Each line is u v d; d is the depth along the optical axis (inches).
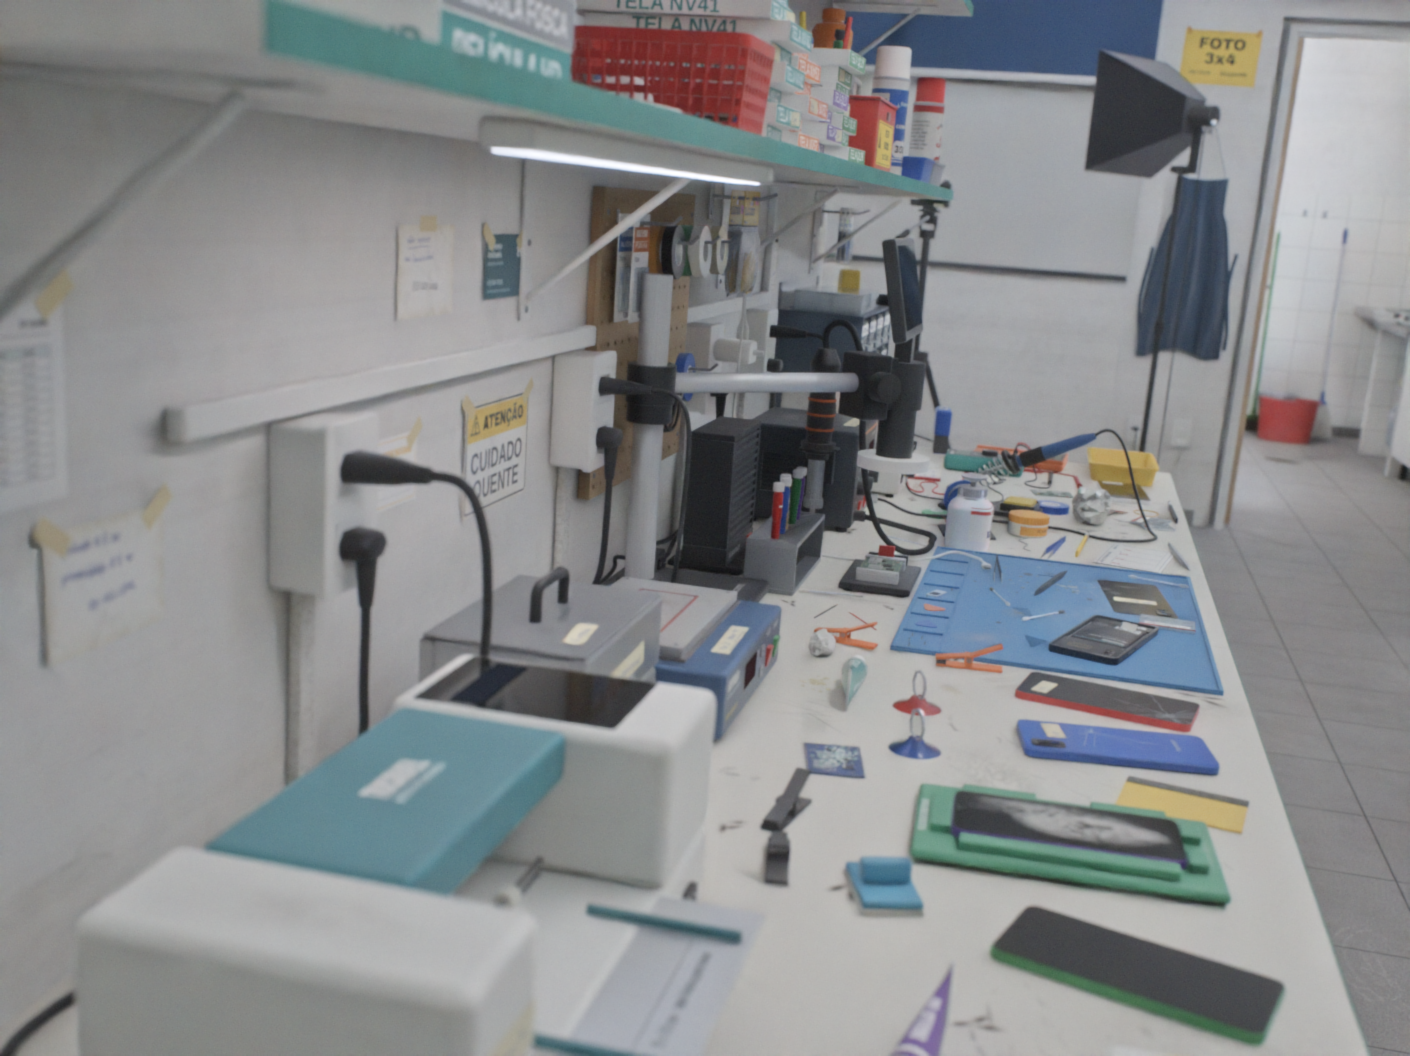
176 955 22.10
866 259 253.11
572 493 61.11
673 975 28.71
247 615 37.17
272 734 39.16
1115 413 249.34
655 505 62.10
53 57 21.13
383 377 41.70
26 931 30.25
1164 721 52.53
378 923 22.90
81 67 23.04
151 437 32.32
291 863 24.84
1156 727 52.68
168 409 32.55
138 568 32.28
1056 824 41.47
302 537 37.34
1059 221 244.47
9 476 27.94
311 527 37.22
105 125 29.54
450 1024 21.15
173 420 32.57
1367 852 119.90
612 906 31.33
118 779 32.70
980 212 247.25
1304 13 230.00
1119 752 48.83
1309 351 378.87
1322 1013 33.87
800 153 50.58
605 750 31.65
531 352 52.89
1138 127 196.89
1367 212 368.94
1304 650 178.24
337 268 39.47
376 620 44.47
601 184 59.85
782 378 64.25
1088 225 243.48
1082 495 87.22
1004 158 244.59
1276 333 379.92
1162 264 240.81
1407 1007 95.75
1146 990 33.69
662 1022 27.06
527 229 52.00
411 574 46.52
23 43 18.82
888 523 80.45
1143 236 242.48
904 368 67.00
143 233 31.16
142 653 32.99
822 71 63.06
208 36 17.89
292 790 27.59
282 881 24.03
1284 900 39.56
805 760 46.91
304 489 37.05
